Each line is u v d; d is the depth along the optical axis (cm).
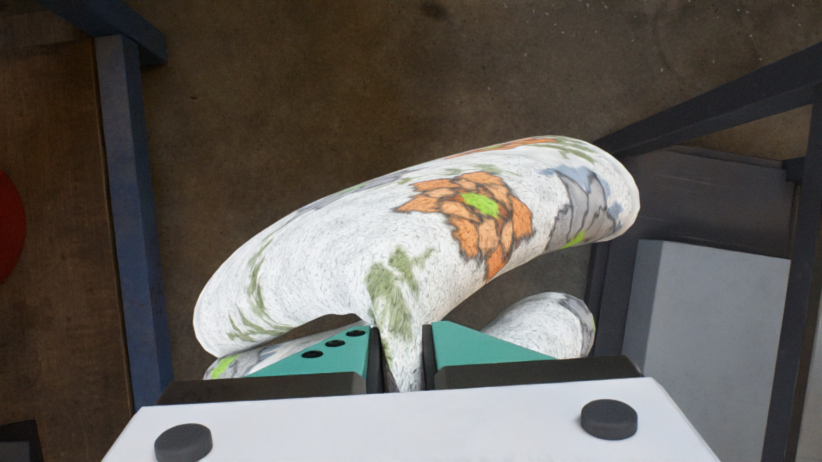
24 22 97.1
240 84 117.5
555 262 118.2
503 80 118.3
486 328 23.1
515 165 21.8
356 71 117.9
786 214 103.9
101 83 97.3
